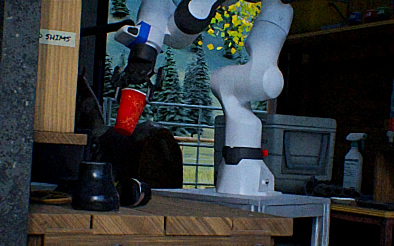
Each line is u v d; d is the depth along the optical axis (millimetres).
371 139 4259
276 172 3988
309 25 4284
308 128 4053
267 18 2732
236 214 1786
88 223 1577
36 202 1798
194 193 2539
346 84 4464
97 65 7635
